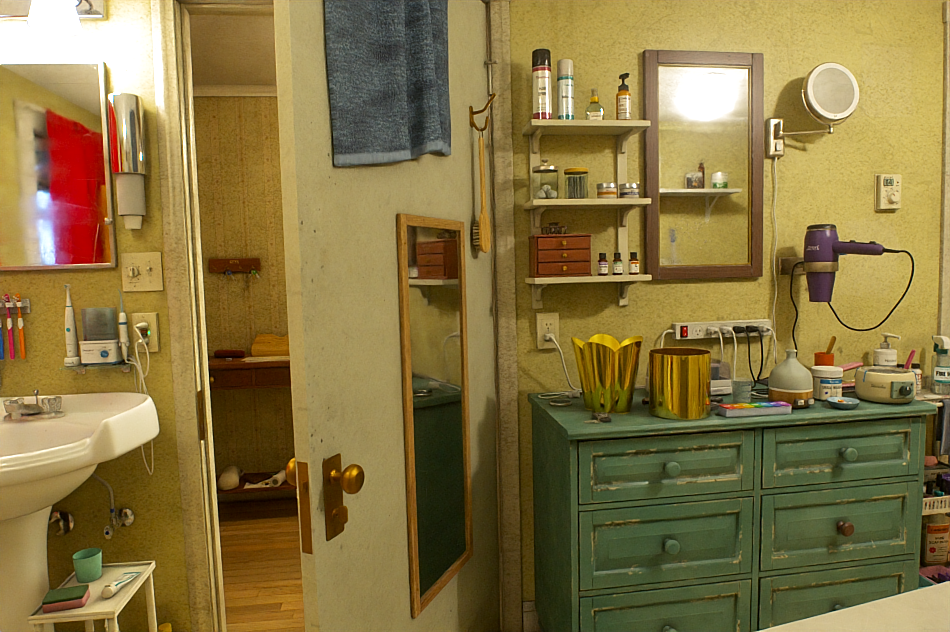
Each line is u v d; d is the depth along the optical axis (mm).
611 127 1799
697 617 1596
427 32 1387
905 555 1672
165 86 1724
